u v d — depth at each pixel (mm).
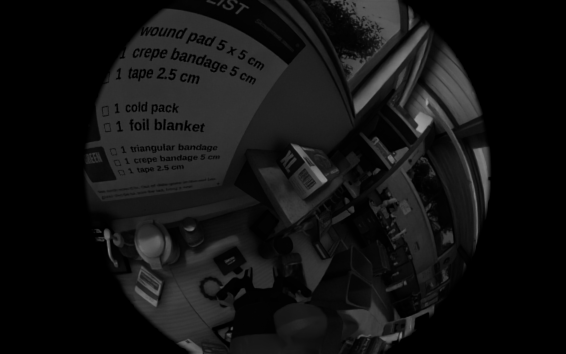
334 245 644
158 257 88
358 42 1709
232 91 133
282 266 376
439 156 1096
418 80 588
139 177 94
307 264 470
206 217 335
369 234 2434
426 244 1172
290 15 57
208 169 228
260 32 73
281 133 295
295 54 124
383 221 2288
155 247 94
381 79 399
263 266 358
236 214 456
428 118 870
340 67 203
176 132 117
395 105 1642
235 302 69
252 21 53
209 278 203
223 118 161
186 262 196
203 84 96
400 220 1968
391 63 309
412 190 1780
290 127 295
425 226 1357
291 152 270
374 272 1001
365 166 2771
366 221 2204
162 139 104
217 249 304
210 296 157
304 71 166
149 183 122
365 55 2188
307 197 284
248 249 379
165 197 184
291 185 276
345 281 502
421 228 1446
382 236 2277
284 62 131
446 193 943
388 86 453
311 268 462
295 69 155
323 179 251
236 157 266
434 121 762
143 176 102
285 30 80
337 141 627
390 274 1655
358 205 2804
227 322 108
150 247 83
